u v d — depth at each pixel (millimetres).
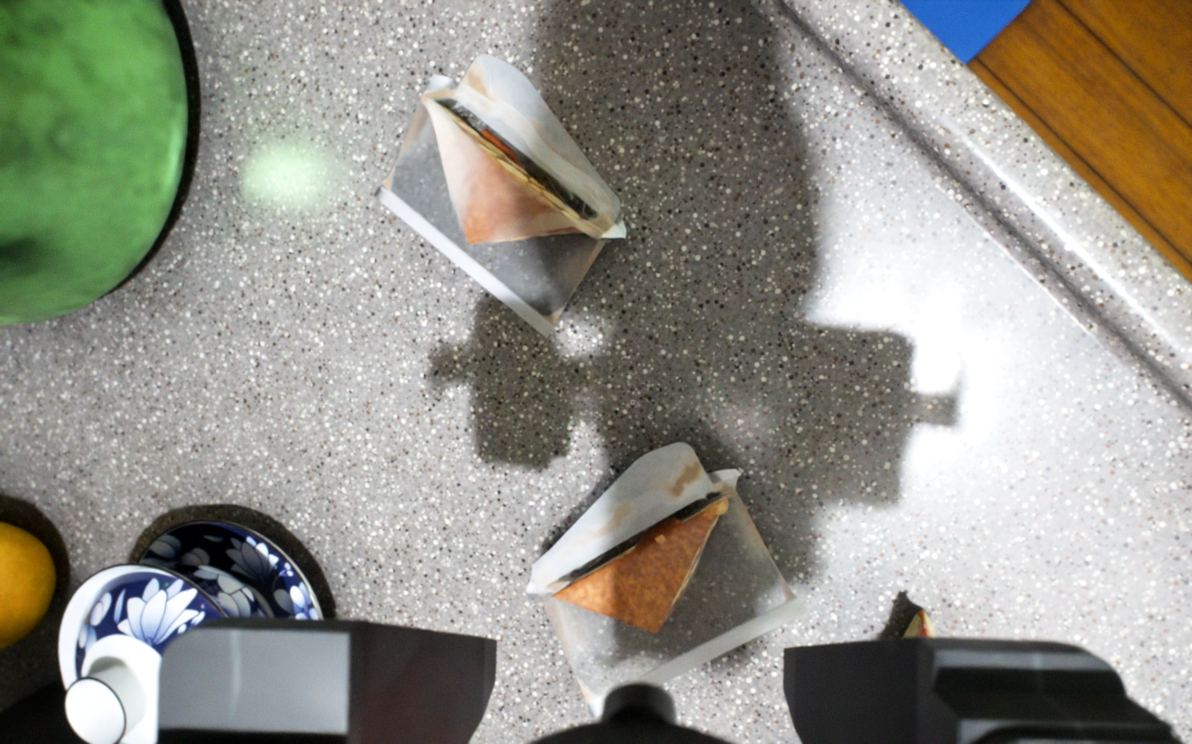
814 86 292
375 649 129
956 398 296
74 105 294
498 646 359
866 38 265
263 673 119
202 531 374
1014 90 1095
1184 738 294
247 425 374
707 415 320
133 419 390
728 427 319
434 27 324
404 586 367
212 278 367
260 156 352
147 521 397
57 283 331
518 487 345
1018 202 262
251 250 360
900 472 305
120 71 309
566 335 330
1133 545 289
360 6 330
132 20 314
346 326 354
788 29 291
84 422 398
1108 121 1073
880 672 137
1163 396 279
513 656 358
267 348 366
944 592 308
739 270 309
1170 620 290
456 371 344
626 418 329
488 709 365
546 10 312
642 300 320
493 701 364
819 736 163
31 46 279
